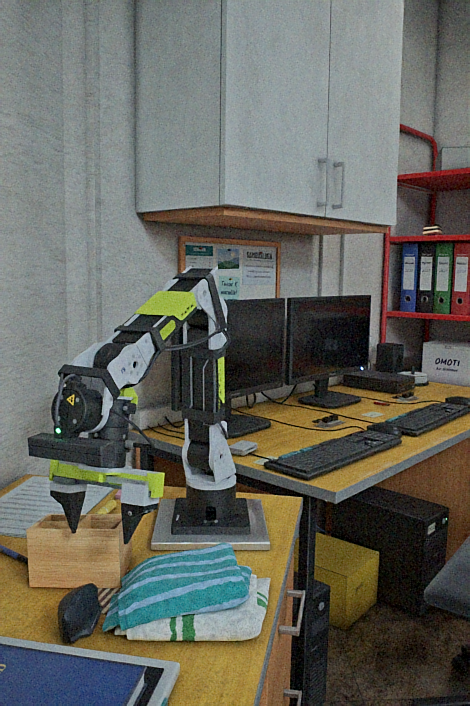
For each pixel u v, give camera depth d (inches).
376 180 82.06
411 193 119.65
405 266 112.91
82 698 24.39
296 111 67.95
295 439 69.73
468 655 71.63
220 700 27.02
